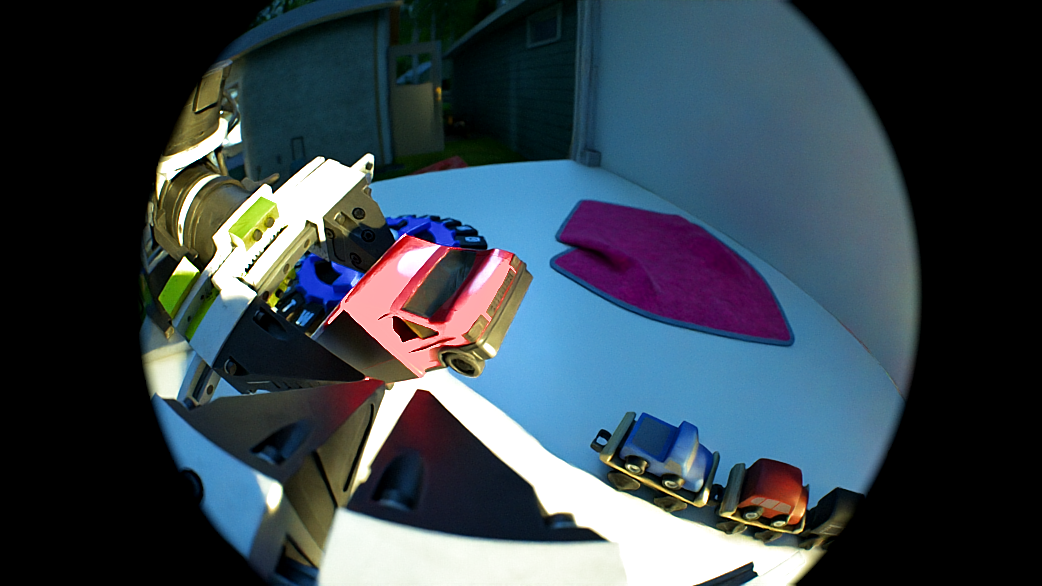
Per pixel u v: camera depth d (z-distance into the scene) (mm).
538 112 3890
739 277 340
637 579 112
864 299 233
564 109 3278
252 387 108
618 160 677
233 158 3562
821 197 274
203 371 89
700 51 369
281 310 243
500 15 3379
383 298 104
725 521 120
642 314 286
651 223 460
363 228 162
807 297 318
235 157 3578
